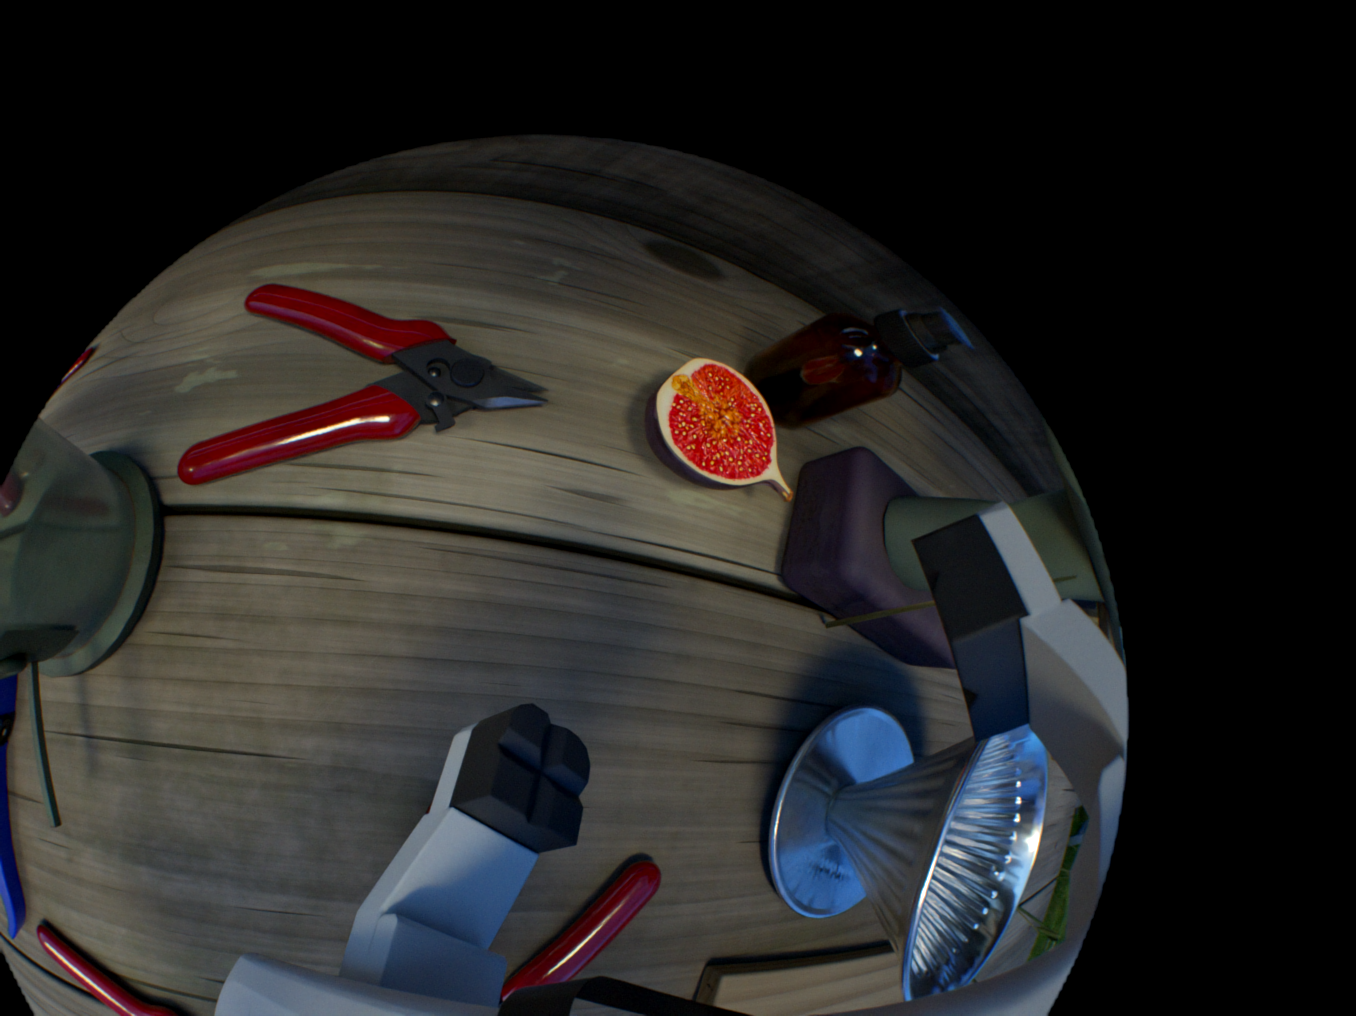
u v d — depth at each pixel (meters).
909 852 0.146
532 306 0.170
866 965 0.239
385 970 0.070
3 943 0.122
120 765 0.151
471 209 0.154
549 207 0.163
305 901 0.175
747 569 0.206
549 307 0.172
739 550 0.204
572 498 0.184
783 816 0.213
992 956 0.340
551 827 0.084
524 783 0.082
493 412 0.173
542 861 0.197
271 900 0.172
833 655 0.223
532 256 0.166
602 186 0.140
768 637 0.212
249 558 0.158
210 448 0.139
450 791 0.085
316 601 0.166
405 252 0.152
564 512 0.184
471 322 0.166
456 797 0.083
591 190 0.145
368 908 0.081
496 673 0.185
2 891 0.115
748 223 0.145
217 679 0.160
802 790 0.216
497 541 0.181
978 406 0.214
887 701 0.237
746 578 0.208
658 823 0.208
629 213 0.162
